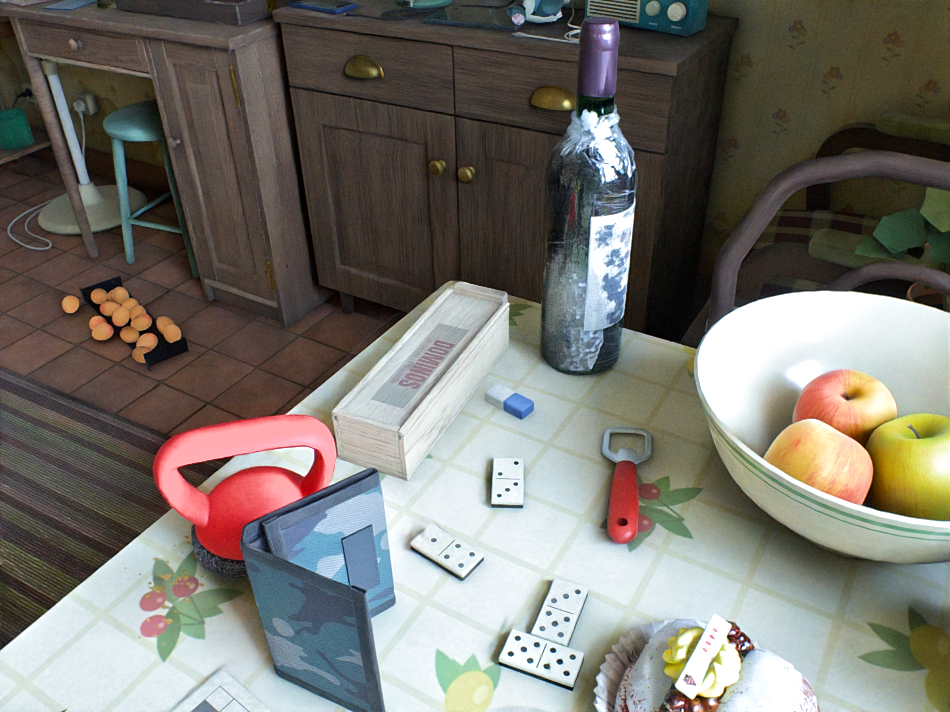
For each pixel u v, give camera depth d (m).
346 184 1.925
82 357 2.100
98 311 2.276
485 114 1.624
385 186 1.864
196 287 2.379
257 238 2.052
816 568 0.555
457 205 1.782
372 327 2.182
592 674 0.494
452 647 0.512
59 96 2.572
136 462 1.757
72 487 1.697
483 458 0.653
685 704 0.429
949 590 0.536
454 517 0.602
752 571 0.554
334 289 2.141
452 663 0.502
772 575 0.551
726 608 0.530
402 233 1.911
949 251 0.898
